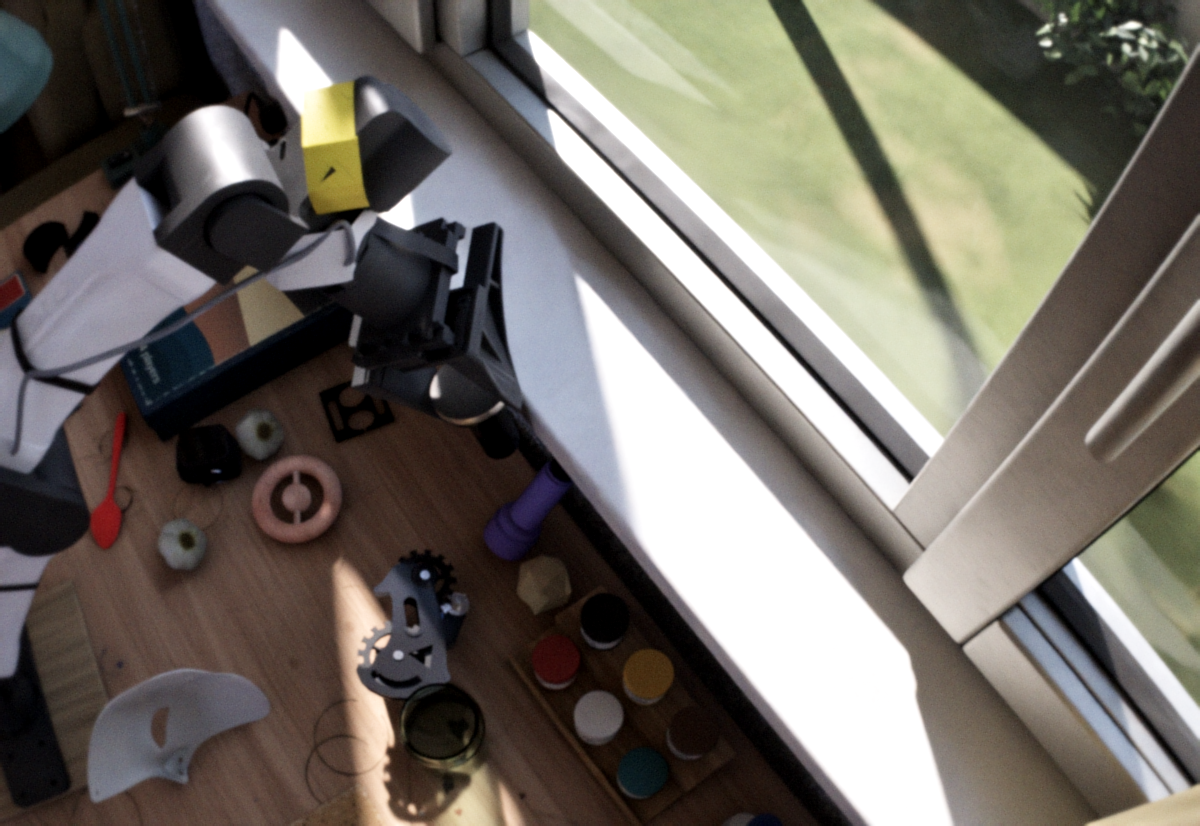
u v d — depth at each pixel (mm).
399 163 505
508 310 743
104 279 450
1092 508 428
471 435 949
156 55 1299
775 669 625
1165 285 328
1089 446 348
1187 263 313
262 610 846
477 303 586
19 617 622
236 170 443
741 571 657
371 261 549
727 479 689
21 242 1027
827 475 675
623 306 753
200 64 1537
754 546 666
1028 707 561
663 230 728
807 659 630
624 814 789
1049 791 593
